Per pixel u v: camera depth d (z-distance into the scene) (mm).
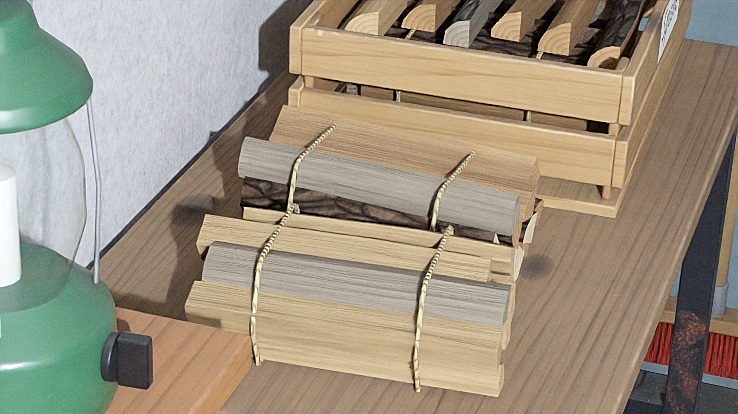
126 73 1288
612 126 1318
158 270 1249
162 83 1353
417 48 1325
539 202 1269
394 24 1444
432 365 1127
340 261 1132
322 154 1246
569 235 1314
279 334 1128
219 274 1133
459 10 1431
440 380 1127
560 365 1163
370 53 1337
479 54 1314
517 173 1244
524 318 1212
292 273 1125
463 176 1239
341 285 1118
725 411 3262
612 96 1298
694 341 1736
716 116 1501
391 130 1277
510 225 1205
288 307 1122
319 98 1365
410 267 1129
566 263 1278
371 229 1161
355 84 1443
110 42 1254
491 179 1235
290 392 1125
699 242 1690
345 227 1164
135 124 1319
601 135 1318
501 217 1206
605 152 1318
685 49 1622
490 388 1122
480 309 1103
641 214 1346
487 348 1096
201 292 1133
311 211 1246
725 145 1475
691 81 1561
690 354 1743
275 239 1143
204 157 1401
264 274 1127
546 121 1394
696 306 1719
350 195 1239
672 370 1757
